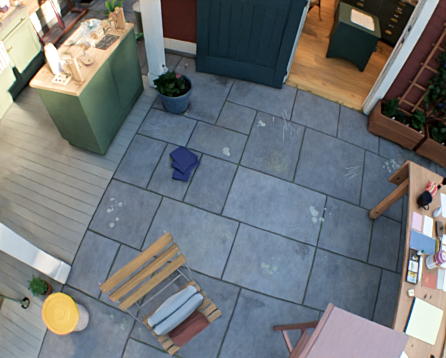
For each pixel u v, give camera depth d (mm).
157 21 2188
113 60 2113
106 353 1936
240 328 2072
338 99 2962
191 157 2525
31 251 1601
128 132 2662
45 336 1932
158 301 2118
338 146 2724
